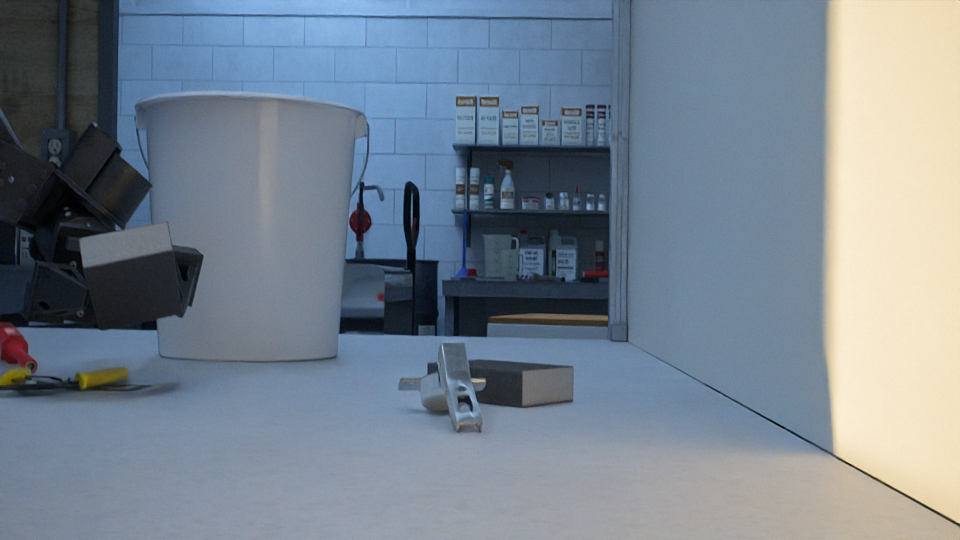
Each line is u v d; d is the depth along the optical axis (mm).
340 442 643
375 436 671
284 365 1211
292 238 1255
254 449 611
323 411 793
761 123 833
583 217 7135
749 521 447
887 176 542
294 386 975
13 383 903
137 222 7244
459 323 7159
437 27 7182
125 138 7252
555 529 425
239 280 1237
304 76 7212
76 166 1020
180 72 7243
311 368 1177
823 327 654
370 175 7189
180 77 7242
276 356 1254
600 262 7002
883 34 551
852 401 594
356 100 7197
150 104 1278
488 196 6959
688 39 1214
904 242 517
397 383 1022
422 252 7172
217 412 776
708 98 1076
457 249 7164
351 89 7199
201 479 517
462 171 6969
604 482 529
